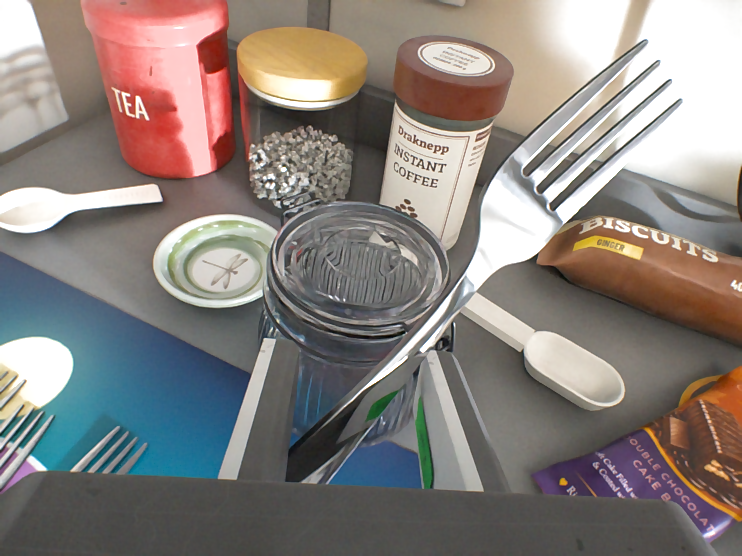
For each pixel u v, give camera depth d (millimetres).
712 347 411
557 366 372
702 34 391
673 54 407
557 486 300
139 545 60
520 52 453
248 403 104
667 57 409
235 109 578
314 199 301
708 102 417
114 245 409
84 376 324
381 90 523
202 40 404
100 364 331
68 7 484
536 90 467
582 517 72
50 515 62
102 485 67
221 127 471
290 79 366
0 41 440
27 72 472
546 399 357
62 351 335
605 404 333
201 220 408
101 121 529
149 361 337
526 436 335
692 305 390
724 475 302
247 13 541
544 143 144
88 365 330
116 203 427
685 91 419
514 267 449
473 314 371
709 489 295
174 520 64
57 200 420
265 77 369
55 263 388
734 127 420
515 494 74
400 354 129
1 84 454
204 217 410
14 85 465
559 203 150
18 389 310
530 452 327
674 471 302
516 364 375
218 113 459
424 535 66
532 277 443
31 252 393
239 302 355
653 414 359
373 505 69
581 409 355
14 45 452
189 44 398
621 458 305
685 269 385
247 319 374
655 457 308
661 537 70
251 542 62
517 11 434
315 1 501
